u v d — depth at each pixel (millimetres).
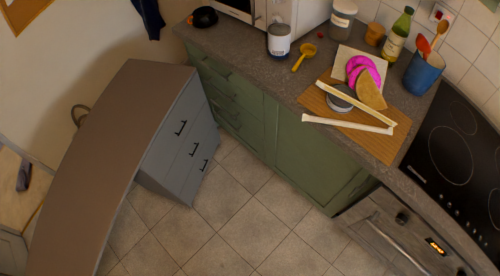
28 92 919
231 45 804
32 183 1569
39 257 625
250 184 1536
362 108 619
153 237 1398
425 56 554
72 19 908
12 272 891
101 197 741
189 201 1362
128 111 897
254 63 758
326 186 1028
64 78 1119
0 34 491
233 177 1559
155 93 929
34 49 798
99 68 1313
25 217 1421
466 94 702
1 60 603
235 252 1358
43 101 1062
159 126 862
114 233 1404
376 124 643
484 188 537
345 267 1292
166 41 1629
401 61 767
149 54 1589
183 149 1114
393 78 727
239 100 1031
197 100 1100
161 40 1586
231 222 1436
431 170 574
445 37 625
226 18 887
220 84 1053
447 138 616
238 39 818
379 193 648
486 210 506
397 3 683
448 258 554
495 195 522
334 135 637
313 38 813
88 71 1252
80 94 1304
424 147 605
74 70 1152
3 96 742
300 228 1407
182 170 1166
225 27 857
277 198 1492
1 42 533
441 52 685
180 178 1168
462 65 640
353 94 647
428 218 541
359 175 747
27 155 1116
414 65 618
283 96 695
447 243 531
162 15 1428
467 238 486
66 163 805
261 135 1143
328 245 1355
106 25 1140
